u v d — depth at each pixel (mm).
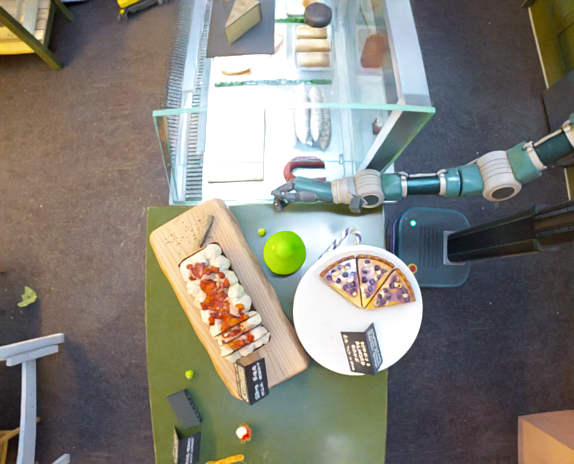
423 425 1659
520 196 1838
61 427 1637
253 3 761
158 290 861
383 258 724
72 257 1776
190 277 740
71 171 1848
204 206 851
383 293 711
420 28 1994
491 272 1775
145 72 1937
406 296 711
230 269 771
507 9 2037
